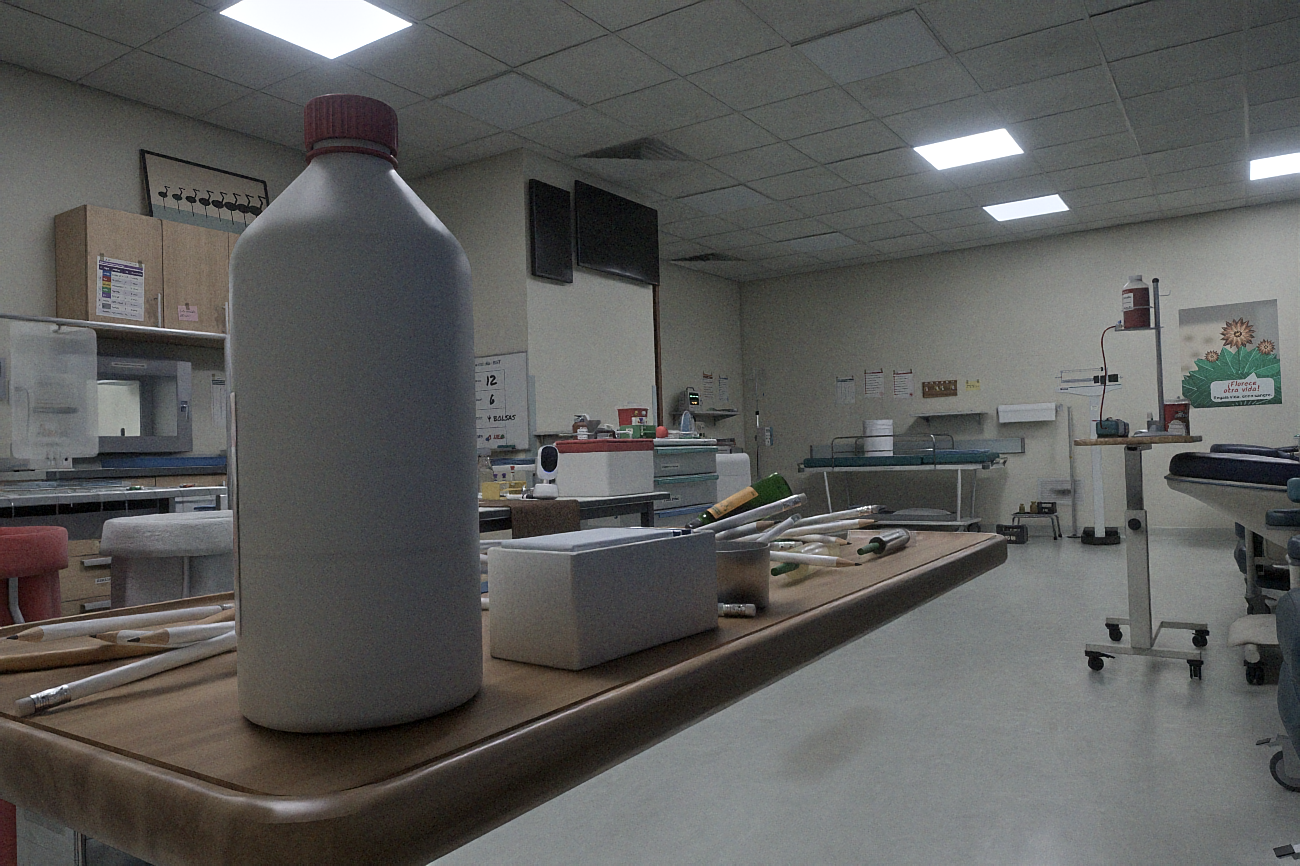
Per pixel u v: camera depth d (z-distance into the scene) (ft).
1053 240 27.668
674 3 12.672
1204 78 15.917
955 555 2.249
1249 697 9.963
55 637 1.284
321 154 1.088
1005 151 19.443
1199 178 22.089
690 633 1.452
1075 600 16.360
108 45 13.378
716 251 28.374
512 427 18.385
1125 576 19.024
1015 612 15.390
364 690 0.980
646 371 21.764
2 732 0.986
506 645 1.322
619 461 9.940
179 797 0.781
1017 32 13.906
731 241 27.109
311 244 0.985
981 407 28.850
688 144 18.463
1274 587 14.024
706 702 1.194
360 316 0.991
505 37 13.538
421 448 1.022
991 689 10.624
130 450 14.768
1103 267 26.897
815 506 32.017
